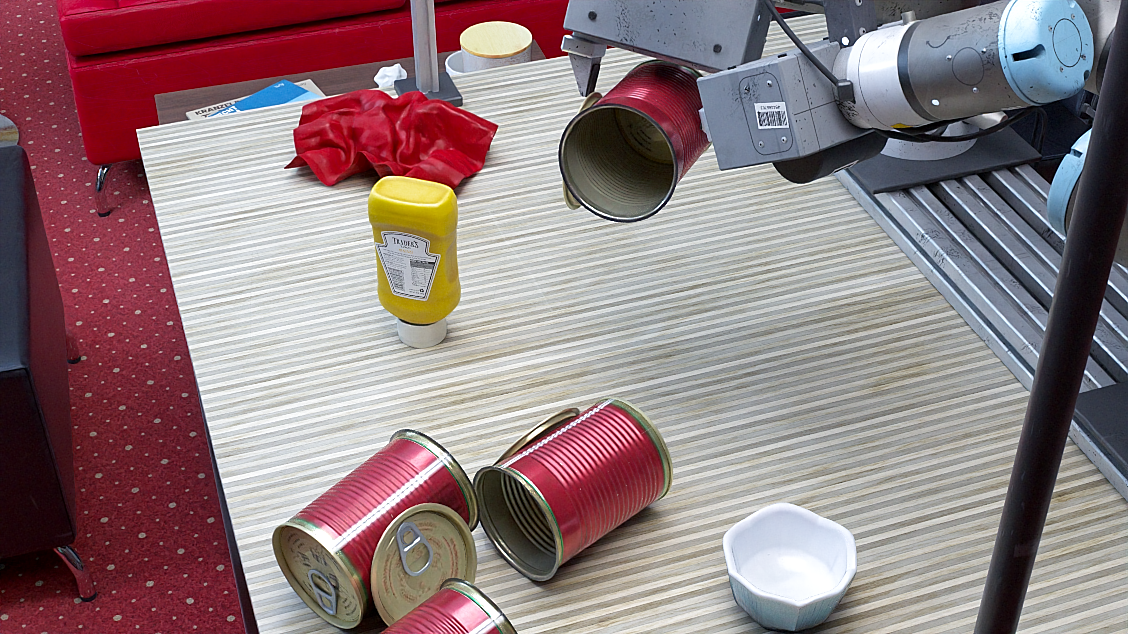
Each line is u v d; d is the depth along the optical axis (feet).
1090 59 2.889
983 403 4.091
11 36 11.763
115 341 8.783
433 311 4.184
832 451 3.945
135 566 7.404
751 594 3.355
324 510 3.391
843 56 3.181
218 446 3.967
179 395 8.407
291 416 4.058
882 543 3.688
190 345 4.296
